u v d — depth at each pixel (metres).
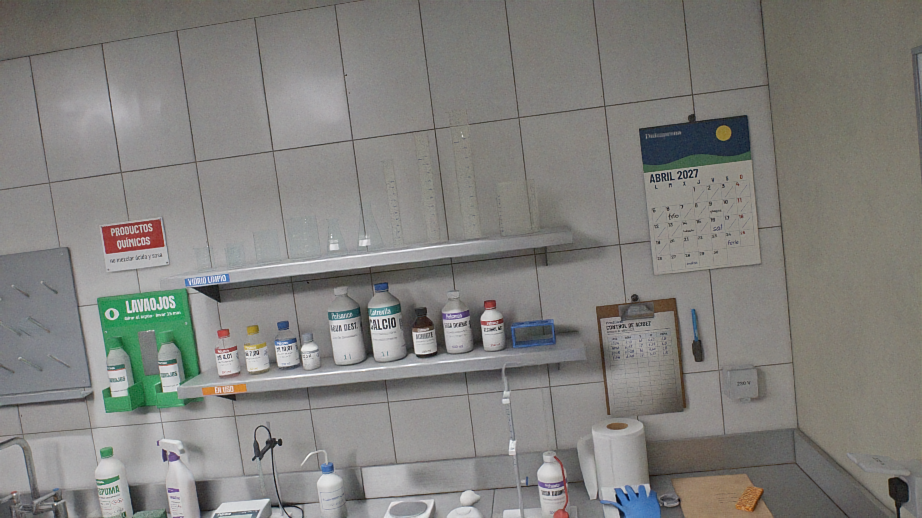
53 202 2.187
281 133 2.096
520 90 2.017
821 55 1.595
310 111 2.081
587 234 2.037
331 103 2.073
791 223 1.906
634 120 1.995
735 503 1.819
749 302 2.010
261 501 2.078
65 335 2.208
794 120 1.800
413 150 2.063
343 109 2.071
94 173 2.164
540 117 2.019
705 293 2.020
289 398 2.170
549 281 2.060
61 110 2.156
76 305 2.197
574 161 2.021
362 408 2.150
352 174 2.086
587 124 2.008
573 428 2.093
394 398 2.137
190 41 2.097
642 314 2.018
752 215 1.977
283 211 2.118
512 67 2.015
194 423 2.208
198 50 2.097
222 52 2.091
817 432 1.884
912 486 1.304
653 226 2.006
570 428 2.094
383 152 2.072
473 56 2.021
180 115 2.121
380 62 2.049
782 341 2.011
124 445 2.238
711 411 2.049
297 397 2.167
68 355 2.213
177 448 2.108
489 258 2.070
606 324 2.042
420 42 2.033
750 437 2.025
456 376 2.113
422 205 2.075
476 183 2.054
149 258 2.166
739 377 1.973
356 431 2.159
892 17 1.277
